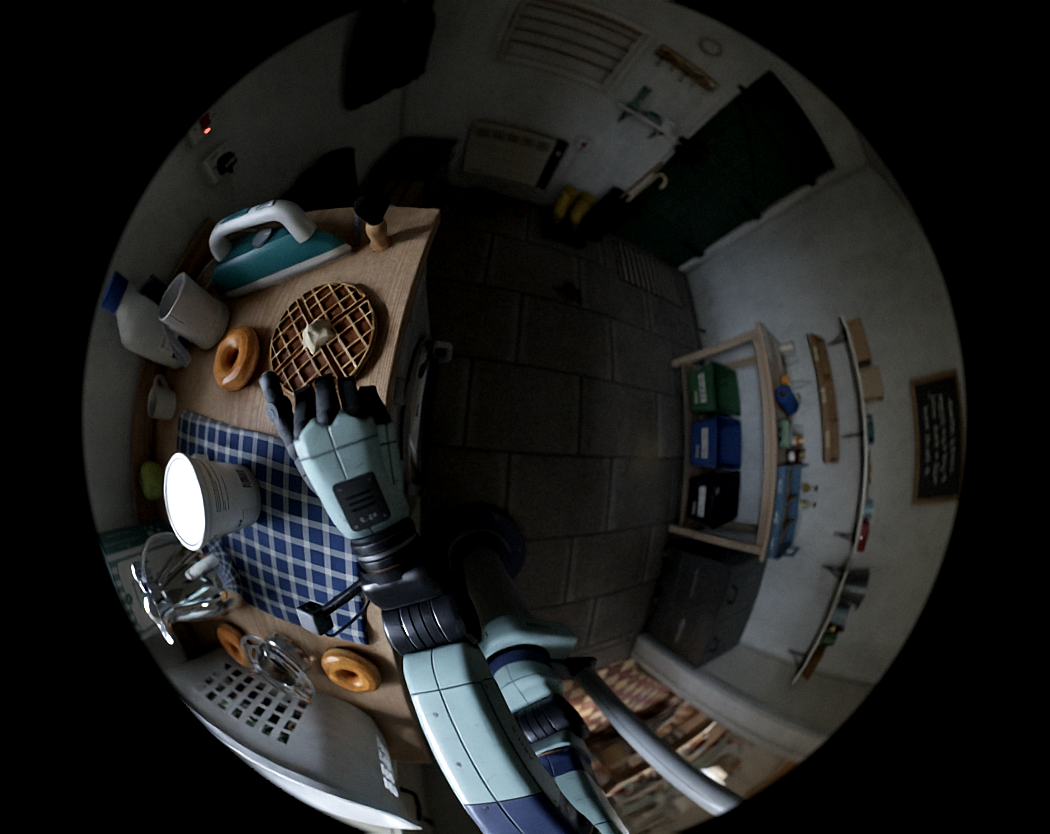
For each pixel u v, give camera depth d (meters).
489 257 1.353
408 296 0.319
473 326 1.274
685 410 1.549
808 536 0.771
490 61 0.345
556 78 0.463
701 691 0.657
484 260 1.338
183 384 0.160
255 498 0.201
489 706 0.098
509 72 0.431
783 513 0.787
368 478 0.153
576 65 0.355
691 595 1.139
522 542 1.176
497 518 1.142
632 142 0.828
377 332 0.301
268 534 0.213
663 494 1.544
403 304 0.315
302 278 0.264
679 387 1.704
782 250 0.929
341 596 0.138
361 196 0.208
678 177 0.998
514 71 0.424
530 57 0.324
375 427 0.162
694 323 1.898
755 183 0.720
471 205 1.291
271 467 0.230
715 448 1.287
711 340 1.756
